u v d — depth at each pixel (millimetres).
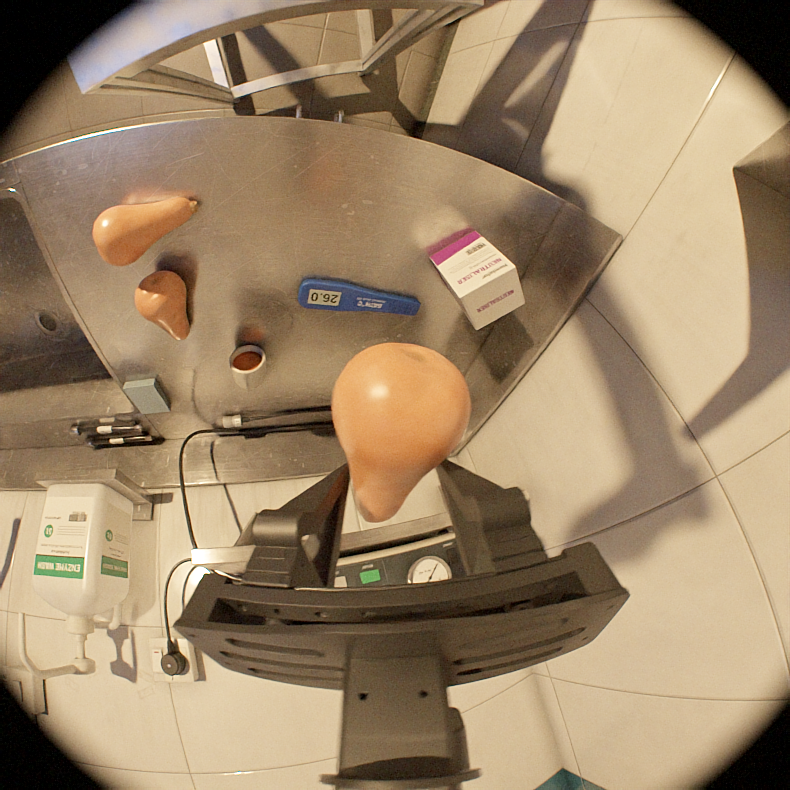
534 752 300
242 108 529
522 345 466
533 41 243
